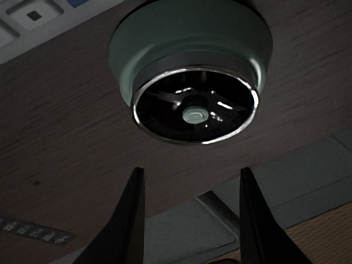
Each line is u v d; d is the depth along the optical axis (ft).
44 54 0.920
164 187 1.222
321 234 6.656
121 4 0.851
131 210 0.603
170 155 1.137
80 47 0.912
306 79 0.989
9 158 1.123
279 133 1.099
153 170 1.173
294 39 0.918
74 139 1.087
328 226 6.522
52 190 1.213
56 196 1.231
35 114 1.028
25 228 1.322
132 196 0.622
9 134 1.068
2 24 0.805
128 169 1.167
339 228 6.567
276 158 1.159
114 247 0.557
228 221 3.280
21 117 1.033
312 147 5.407
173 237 3.277
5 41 0.826
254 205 0.607
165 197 1.251
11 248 1.394
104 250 0.554
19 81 0.964
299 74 0.979
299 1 0.861
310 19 0.888
